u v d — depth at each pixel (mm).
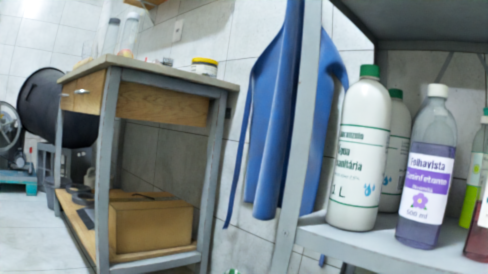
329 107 712
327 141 766
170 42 1422
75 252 1069
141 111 860
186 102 975
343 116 422
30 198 1546
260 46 969
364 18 546
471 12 352
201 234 1023
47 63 2356
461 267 237
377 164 385
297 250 801
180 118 965
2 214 1160
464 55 490
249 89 933
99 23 2632
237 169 934
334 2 474
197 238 1143
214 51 1149
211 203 1026
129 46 1849
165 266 906
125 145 1728
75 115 1740
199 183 1154
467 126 489
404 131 509
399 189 515
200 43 1226
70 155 1701
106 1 2587
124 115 821
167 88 865
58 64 2445
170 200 1058
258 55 973
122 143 1672
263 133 925
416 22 485
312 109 398
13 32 2017
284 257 410
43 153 1809
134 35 1806
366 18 543
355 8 510
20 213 1266
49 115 1613
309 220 442
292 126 835
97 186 732
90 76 881
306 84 408
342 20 744
